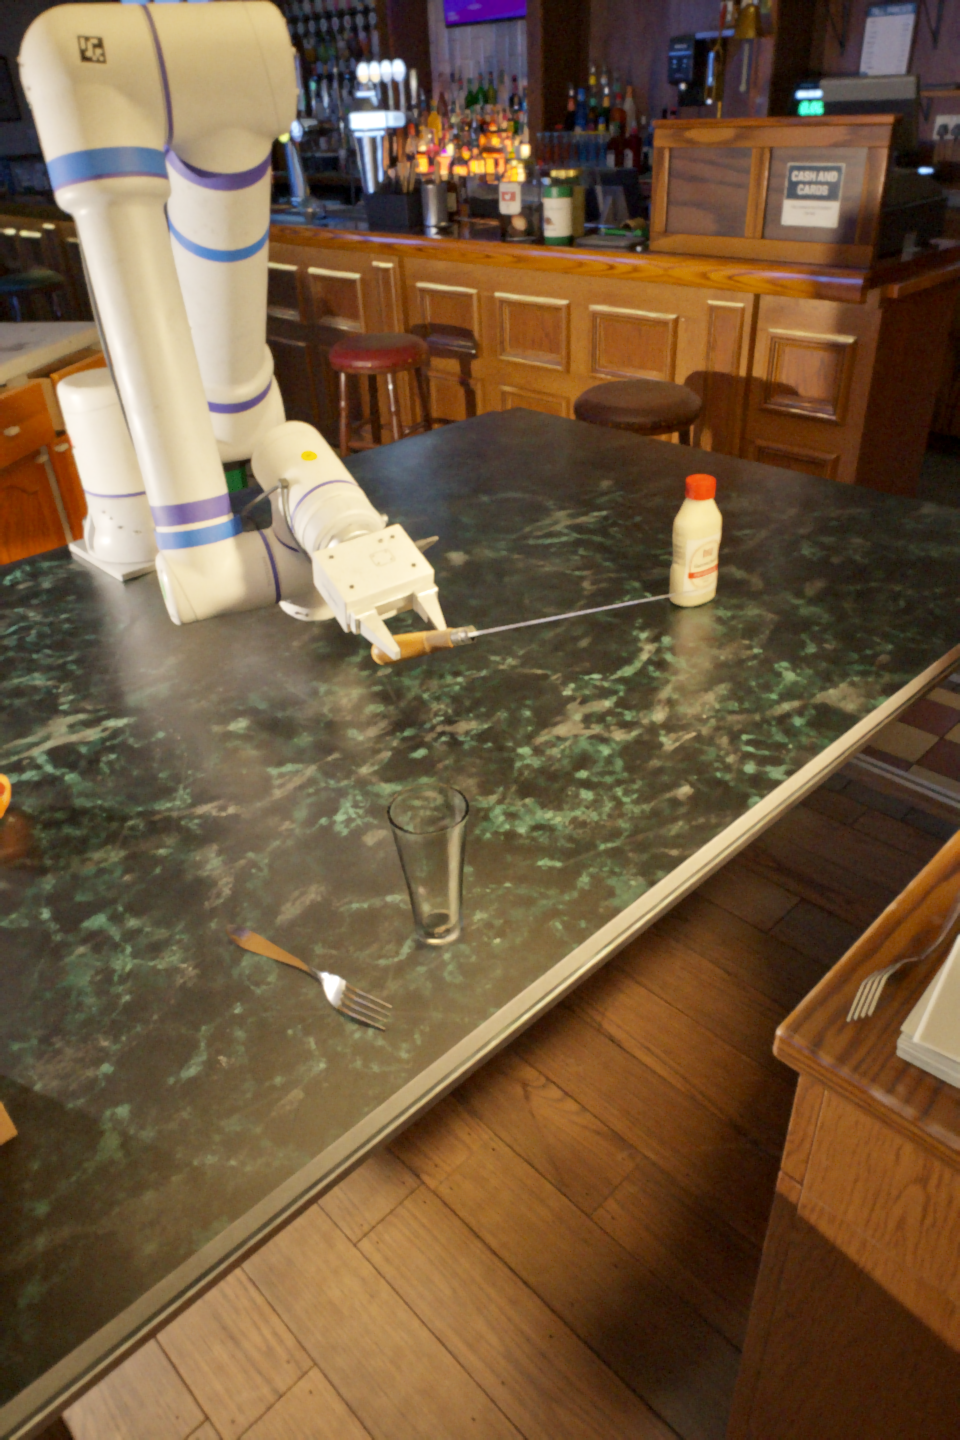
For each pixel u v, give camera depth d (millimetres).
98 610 1529
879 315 2406
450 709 1236
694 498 1365
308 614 1347
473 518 1783
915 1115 572
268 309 4255
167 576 1225
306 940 908
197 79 1068
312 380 4231
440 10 5824
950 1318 641
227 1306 1383
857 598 1441
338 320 3950
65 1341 622
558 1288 1383
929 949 668
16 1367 610
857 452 2589
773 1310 798
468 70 5856
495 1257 1423
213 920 936
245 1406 1276
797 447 2708
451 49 5880
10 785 1141
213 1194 701
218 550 1235
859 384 2524
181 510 1204
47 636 1462
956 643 1316
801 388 2654
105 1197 703
